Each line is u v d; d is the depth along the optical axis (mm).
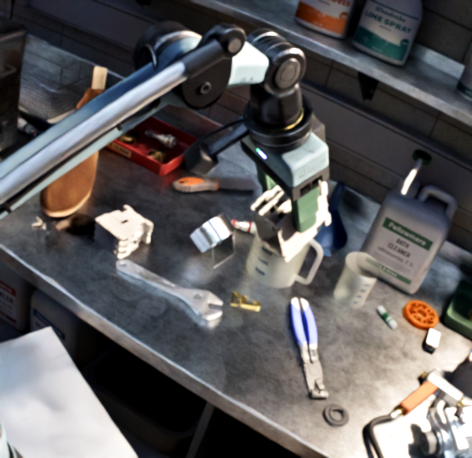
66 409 853
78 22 1450
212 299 1031
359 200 1313
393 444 882
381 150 1215
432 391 967
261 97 536
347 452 852
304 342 1005
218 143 574
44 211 1103
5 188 375
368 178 1297
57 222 1107
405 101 1176
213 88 446
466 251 1236
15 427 801
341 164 1315
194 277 1083
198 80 433
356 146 1239
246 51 479
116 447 824
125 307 982
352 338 1056
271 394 911
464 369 993
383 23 984
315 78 1252
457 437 827
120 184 1255
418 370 1028
